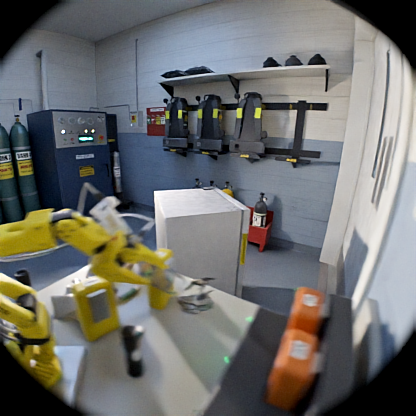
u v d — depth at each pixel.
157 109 2.831
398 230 0.317
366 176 1.437
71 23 2.402
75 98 3.104
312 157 2.046
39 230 0.224
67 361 0.298
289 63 1.722
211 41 2.249
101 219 0.324
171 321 0.417
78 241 0.250
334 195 1.947
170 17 2.405
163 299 0.434
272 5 1.846
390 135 0.955
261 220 2.292
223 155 2.537
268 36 1.956
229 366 0.286
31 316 0.240
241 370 0.280
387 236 0.364
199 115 2.287
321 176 2.061
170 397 0.278
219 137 2.275
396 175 0.339
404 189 0.320
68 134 2.432
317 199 2.133
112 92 3.201
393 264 0.306
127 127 3.217
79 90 3.128
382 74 1.199
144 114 2.986
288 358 0.208
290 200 2.275
